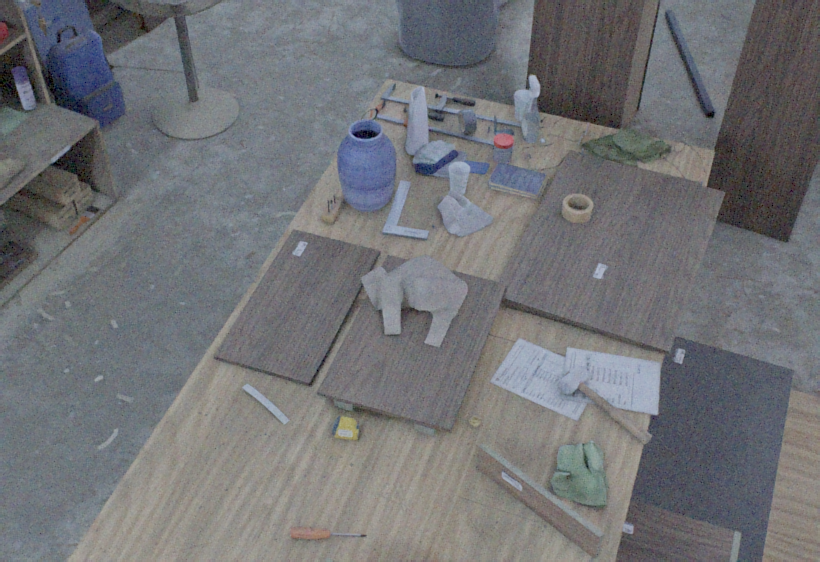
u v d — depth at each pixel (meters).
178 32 4.883
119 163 4.967
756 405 3.674
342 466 2.898
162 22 5.861
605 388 3.101
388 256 3.397
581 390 3.063
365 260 3.459
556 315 3.268
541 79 4.440
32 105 4.470
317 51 5.669
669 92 5.424
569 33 4.235
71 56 4.853
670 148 3.888
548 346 3.220
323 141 5.103
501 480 2.832
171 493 2.831
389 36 5.783
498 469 2.810
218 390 3.086
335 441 2.958
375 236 3.570
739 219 4.653
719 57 5.662
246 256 4.517
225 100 5.296
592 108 4.451
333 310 3.296
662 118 5.262
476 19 5.369
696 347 3.865
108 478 3.705
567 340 3.239
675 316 3.267
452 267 3.465
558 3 4.158
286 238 3.558
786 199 4.465
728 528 3.320
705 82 5.492
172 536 2.737
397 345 3.123
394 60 5.613
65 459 3.761
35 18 5.147
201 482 2.857
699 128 5.205
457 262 3.482
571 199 3.605
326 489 2.844
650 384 3.113
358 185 3.526
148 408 3.928
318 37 5.769
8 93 4.578
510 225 3.616
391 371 3.051
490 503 2.817
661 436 3.575
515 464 2.908
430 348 3.116
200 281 4.409
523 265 3.424
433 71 5.542
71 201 4.592
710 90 5.440
